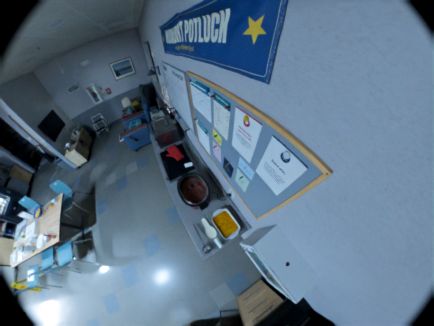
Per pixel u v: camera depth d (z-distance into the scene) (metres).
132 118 2.595
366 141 0.141
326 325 0.433
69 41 0.782
